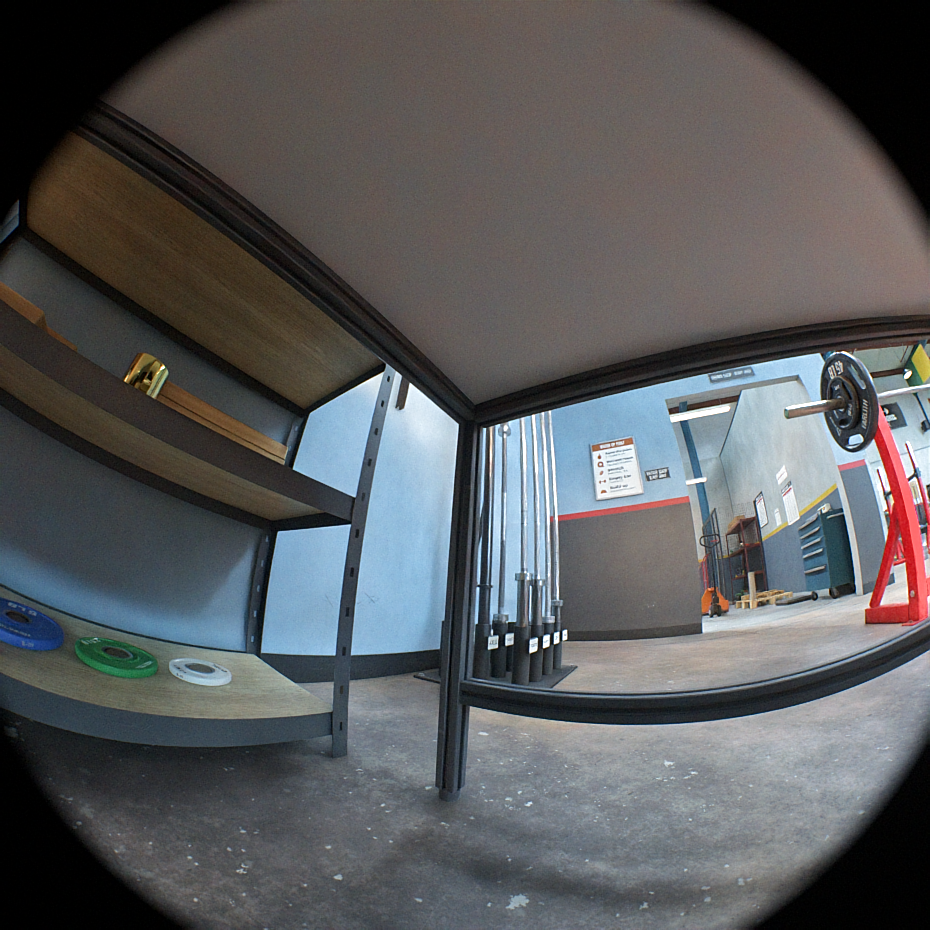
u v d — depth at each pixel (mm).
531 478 3018
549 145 174
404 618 1274
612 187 202
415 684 1035
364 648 1055
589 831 216
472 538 497
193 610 576
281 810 206
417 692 930
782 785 139
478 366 480
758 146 92
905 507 372
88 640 223
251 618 705
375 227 265
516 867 166
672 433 2793
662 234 235
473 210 249
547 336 410
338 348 728
